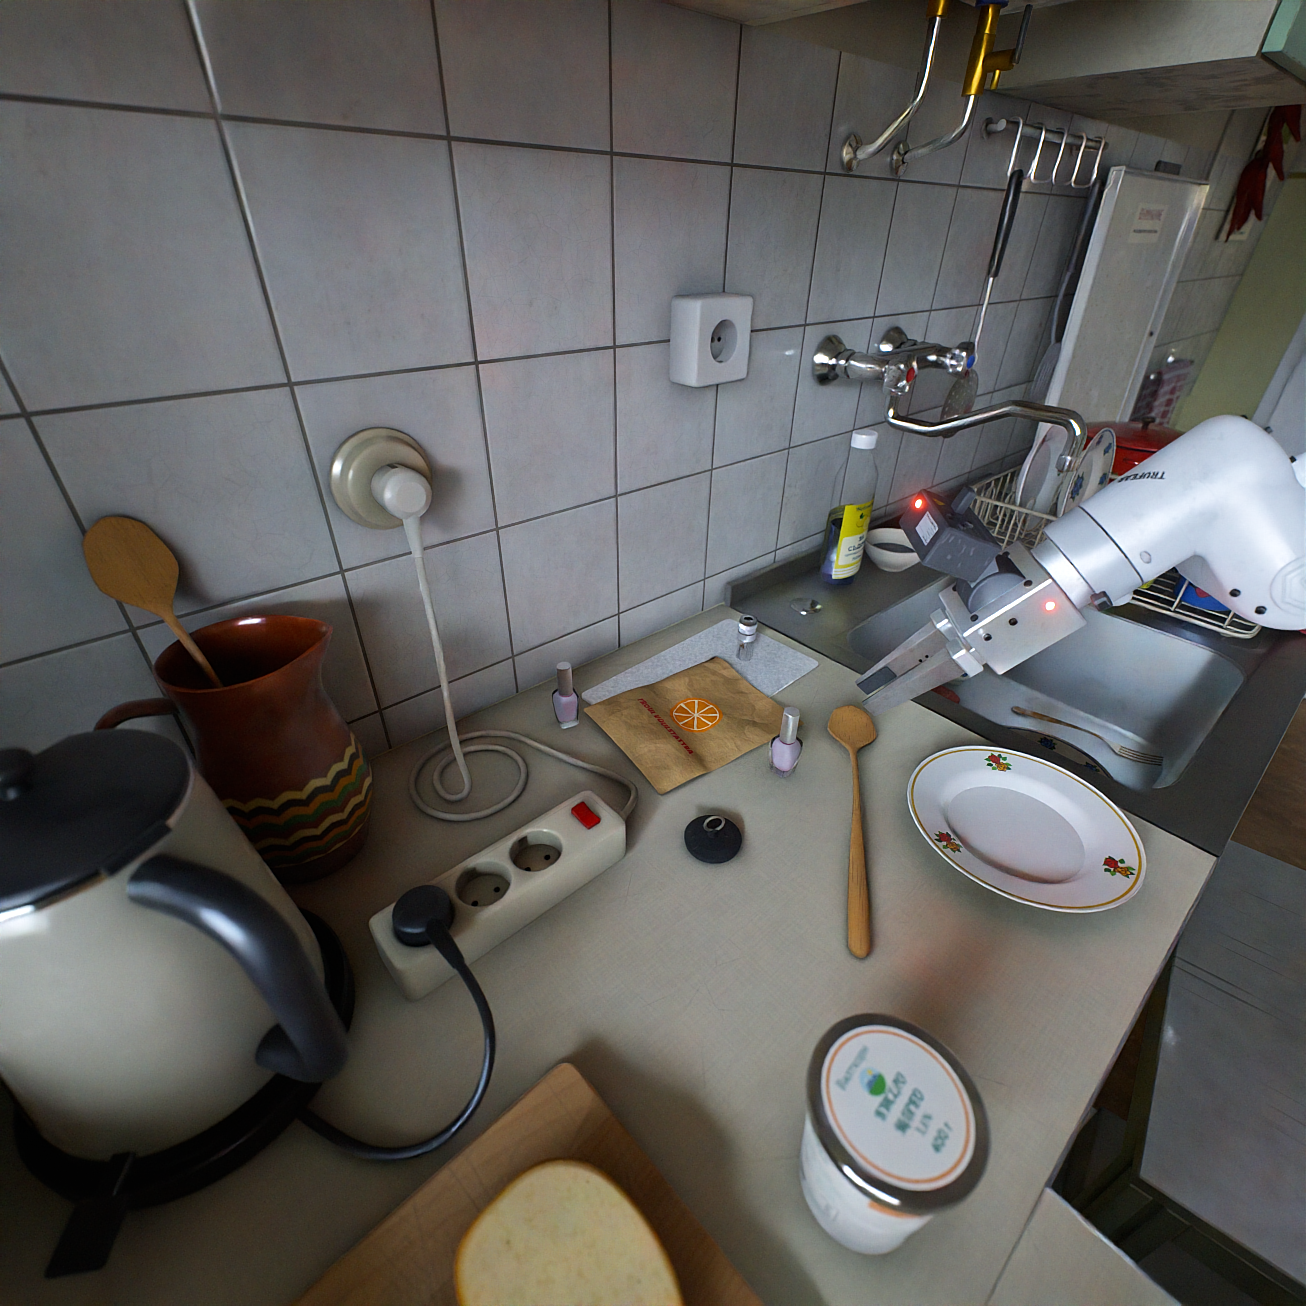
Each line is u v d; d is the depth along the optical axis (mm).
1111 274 1214
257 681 426
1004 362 1204
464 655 682
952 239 935
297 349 470
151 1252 343
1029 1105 408
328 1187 368
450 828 585
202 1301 328
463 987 465
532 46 485
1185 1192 478
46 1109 325
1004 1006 460
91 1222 321
